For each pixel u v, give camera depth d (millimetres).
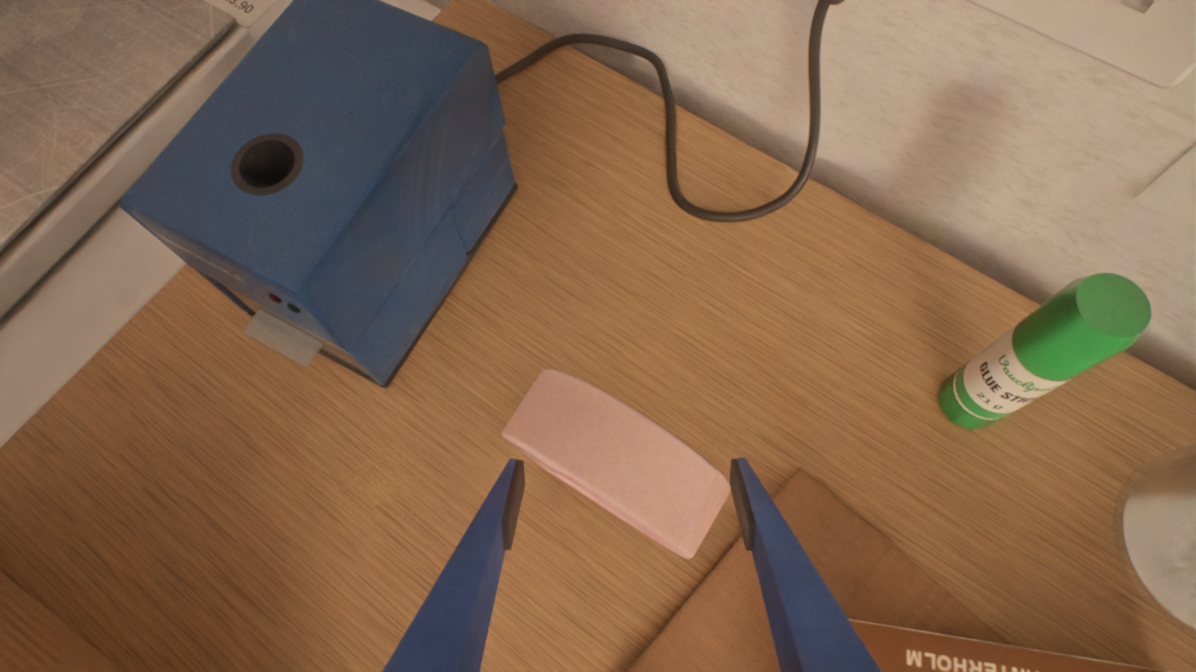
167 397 318
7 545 298
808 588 161
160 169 243
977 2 239
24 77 387
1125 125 250
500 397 312
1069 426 296
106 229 387
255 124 248
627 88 369
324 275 232
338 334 255
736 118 374
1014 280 342
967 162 305
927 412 301
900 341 313
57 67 388
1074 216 293
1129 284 214
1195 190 252
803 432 300
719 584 276
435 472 301
